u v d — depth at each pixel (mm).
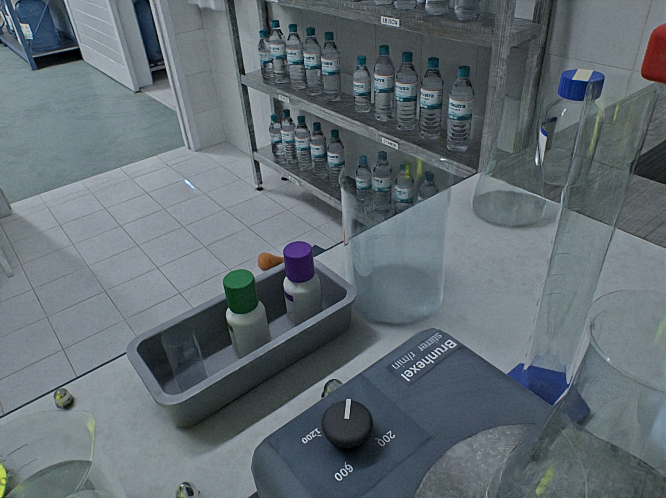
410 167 1815
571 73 584
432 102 1468
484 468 258
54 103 3725
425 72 1583
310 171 2185
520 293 478
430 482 254
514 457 201
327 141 2161
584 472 245
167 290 1907
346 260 450
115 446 370
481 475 255
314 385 405
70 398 402
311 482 266
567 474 253
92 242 2200
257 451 287
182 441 370
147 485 345
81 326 1774
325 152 2062
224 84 2707
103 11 3664
